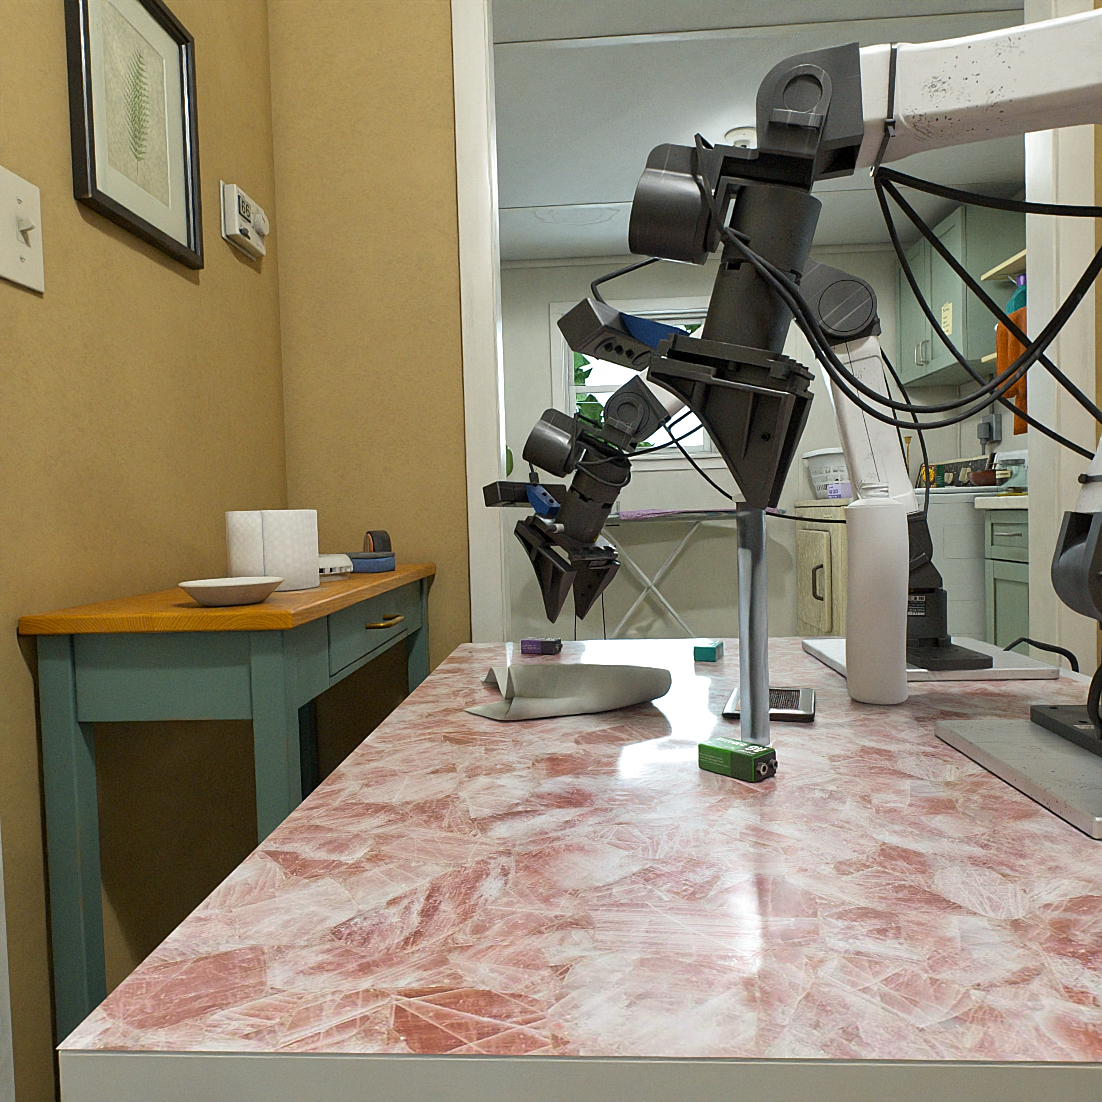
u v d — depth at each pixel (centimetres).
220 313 132.0
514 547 427.8
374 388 156.9
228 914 36.7
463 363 154.2
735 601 421.8
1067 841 41.9
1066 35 48.6
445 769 56.8
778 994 29.5
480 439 154.6
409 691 152.5
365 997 30.0
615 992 29.9
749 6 213.8
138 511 106.6
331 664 99.2
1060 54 48.8
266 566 101.5
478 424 154.5
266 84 153.9
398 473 157.3
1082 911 34.8
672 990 29.9
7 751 81.9
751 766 52.0
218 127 133.1
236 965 32.5
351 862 41.9
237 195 133.6
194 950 33.7
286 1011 29.3
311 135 155.8
